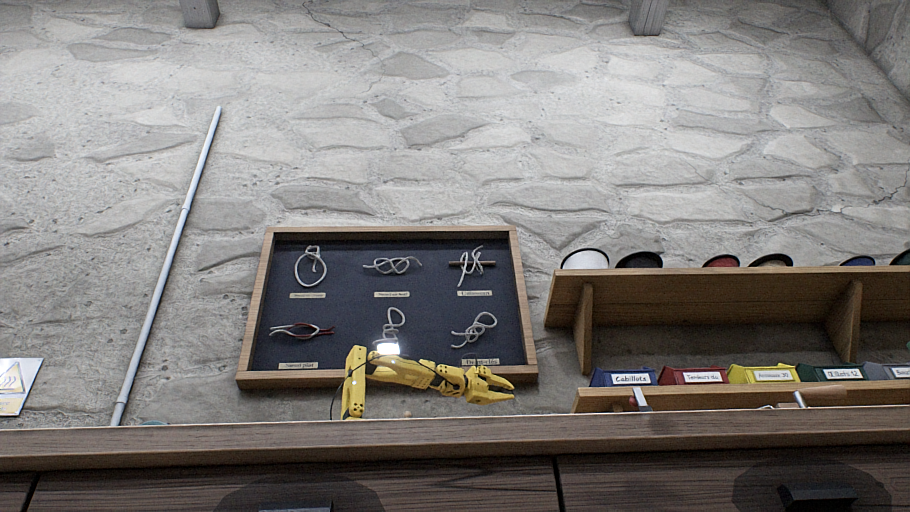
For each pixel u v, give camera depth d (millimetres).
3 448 838
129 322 1841
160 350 1783
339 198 2225
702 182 2373
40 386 1693
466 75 2776
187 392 1701
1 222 2076
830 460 919
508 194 2279
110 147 2348
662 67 2894
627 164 2423
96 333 1811
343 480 866
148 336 1812
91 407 1660
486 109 2616
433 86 2708
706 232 2198
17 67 2658
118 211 2133
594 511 854
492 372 1727
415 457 894
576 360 1826
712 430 903
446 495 859
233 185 2244
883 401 1583
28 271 1947
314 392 1719
